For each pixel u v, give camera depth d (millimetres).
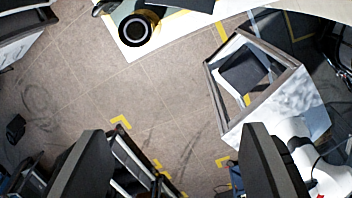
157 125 1724
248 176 58
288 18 1138
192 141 1809
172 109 1627
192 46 1334
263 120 609
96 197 57
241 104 1290
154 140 1822
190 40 1310
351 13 187
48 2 972
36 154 2144
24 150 2143
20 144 2080
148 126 1735
